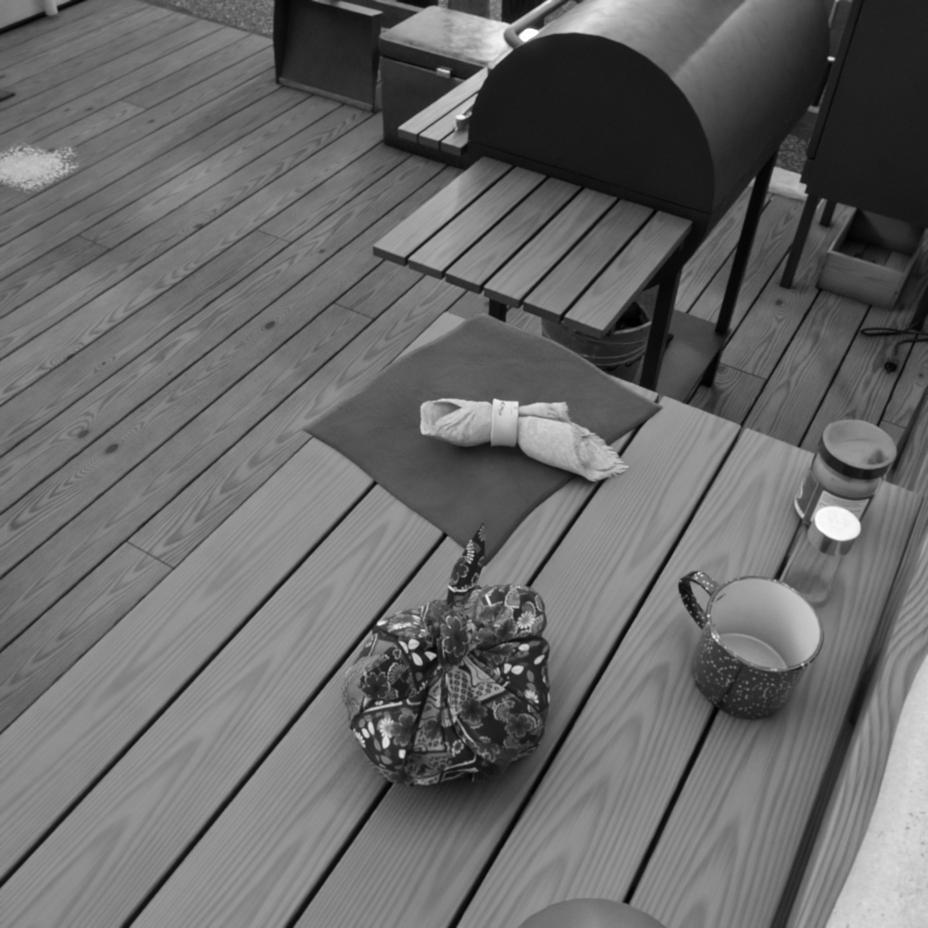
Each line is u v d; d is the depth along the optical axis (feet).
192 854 2.209
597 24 4.597
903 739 2.276
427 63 9.697
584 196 4.981
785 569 2.840
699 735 2.448
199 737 2.419
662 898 2.157
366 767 2.369
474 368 3.472
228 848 2.220
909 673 2.437
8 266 8.886
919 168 7.519
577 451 3.022
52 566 6.395
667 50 4.530
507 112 5.025
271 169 10.263
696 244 4.912
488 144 5.219
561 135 4.936
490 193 4.986
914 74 7.117
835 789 2.289
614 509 2.996
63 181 10.039
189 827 2.254
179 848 2.218
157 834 2.241
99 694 2.501
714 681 2.444
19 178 10.028
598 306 4.293
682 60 4.541
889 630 2.629
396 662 2.031
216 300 8.559
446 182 10.128
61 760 2.368
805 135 9.395
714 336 7.394
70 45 12.506
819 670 2.590
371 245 9.240
